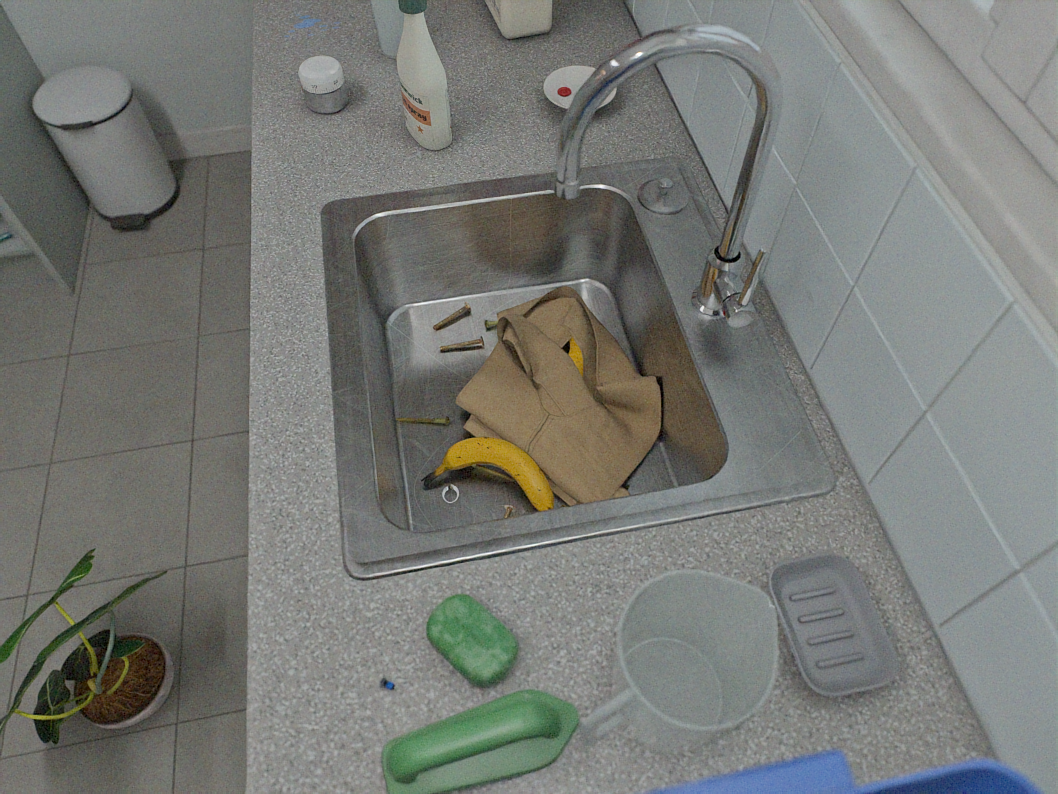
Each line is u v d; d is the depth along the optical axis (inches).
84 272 85.68
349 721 26.01
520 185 41.03
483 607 27.33
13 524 68.57
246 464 72.14
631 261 41.59
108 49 84.00
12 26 79.80
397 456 38.78
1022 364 21.72
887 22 27.43
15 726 59.15
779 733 25.88
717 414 32.98
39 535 68.00
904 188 25.81
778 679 26.87
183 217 90.67
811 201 31.76
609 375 41.89
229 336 80.70
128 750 58.25
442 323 44.05
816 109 30.24
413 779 23.52
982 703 25.97
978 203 22.89
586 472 37.77
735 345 35.05
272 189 40.86
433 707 26.28
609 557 29.36
